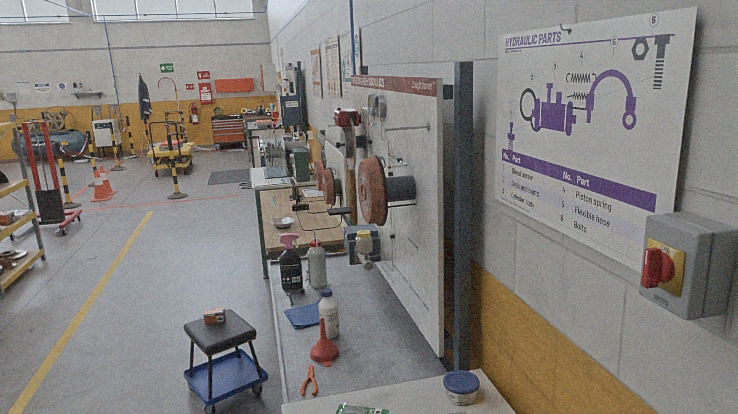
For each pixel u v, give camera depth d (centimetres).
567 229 105.9
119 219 664.1
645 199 83.8
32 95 1137.6
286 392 158.7
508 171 128.2
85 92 1160.3
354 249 222.9
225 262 497.9
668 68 76.7
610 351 98.5
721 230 68.6
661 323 84.9
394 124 183.5
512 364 139.8
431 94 143.4
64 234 602.9
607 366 99.8
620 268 93.4
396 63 218.6
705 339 76.6
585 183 98.6
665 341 84.4
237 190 797.3
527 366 131.6
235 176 902.7
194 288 440.8
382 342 187.6
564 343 113.8
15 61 1114.4
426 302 167.3
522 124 119.5
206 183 857.6
